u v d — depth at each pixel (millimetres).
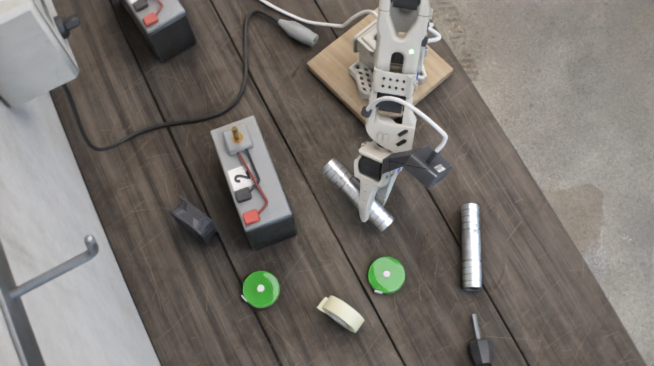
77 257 539
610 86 2080
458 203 1075
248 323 1028
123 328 897
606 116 2049
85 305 767
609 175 1990
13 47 740
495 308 1028
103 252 1004
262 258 1058
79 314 725
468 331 1013
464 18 2169
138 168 1111
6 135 765
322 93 1142
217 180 1100
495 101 2075
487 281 1035
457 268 1043
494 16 2169
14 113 850
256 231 989
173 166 1110
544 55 2120
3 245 590
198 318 1032
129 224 1082
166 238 1073
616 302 1873
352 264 1051
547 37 2140
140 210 1089
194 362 1012
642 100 2062
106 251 1029
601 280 1894
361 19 1184
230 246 1066
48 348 579
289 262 1055
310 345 1015
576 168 2000
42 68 792
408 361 1003
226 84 1153
